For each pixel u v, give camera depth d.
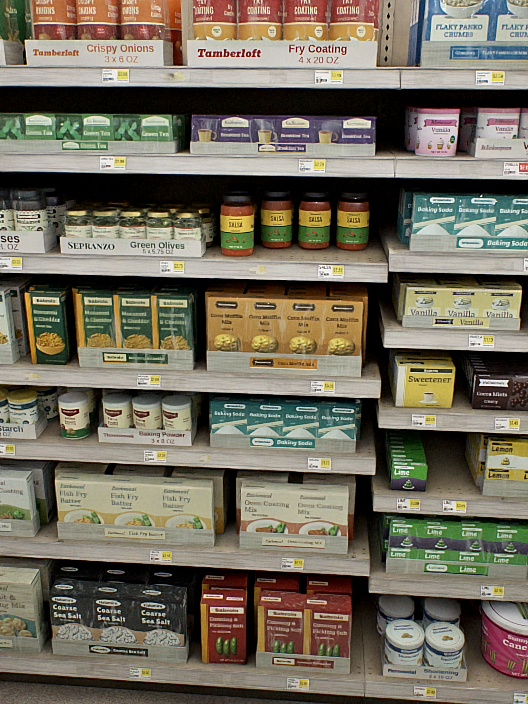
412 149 1.716
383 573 1.929
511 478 1.839
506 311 1.697
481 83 1.509
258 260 1.680
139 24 1.557
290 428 1.841
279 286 1.853
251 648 2.037
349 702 2.041
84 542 1.963
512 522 1.902
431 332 1.703
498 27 1.501
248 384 1.780
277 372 1.789
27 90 2.052
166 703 2.048
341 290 1.820
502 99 1.960
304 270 1.675
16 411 1.890
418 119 1.605
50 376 1.816
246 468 1.848
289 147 1.610
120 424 1.881
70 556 1.962
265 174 1.603
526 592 1.889
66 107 2.059
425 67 1.515
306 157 1.593
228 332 1.770
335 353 1.764
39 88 2.048
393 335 1.711
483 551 1.890
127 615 1.952
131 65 1.580
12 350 1.835
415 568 1.920
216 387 1.786
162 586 1.981
